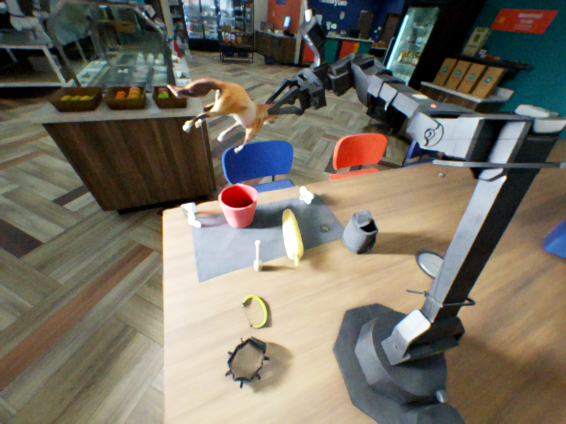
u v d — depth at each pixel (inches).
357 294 19.54
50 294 50.07
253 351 15.46
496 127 7.39
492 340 17.58
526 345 17.52
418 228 27.00
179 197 73.00
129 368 41.43
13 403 36.26
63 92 51.88
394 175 36.42
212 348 15.35
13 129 105.88
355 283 20.36
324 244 23.59
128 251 60.72
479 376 15.58
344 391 14.24
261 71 274.32
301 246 21.24
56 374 39.66
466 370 15.79
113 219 68.92
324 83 17.03
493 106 105.69
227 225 24.27
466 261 9.19
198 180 71.37
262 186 47.77
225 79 224.00
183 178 68.71
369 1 386.23
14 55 176.68
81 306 48.83
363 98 16.27
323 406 13.58
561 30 86.99
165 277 19.00
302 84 17.17
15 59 168.32
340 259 22.29
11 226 63.11
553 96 92.66
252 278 19.74
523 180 7.75
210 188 75.47
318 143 127.06
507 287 21.63
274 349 15.68
